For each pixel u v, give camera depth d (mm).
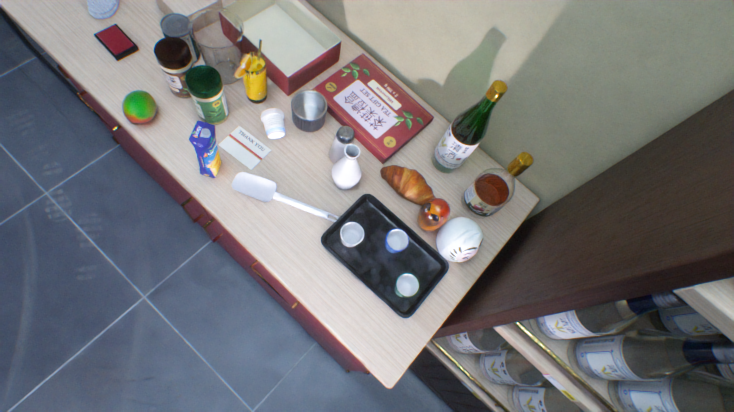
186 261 1680
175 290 1632
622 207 608
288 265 876
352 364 1234
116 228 1681
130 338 1545
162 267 1655
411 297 890
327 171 971
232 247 1346
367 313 866
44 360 1476
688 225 418
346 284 881
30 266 1579
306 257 888
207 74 870
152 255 1666
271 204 919
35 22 989
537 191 1034
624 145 786
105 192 1727
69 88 1712
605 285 473
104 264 1624
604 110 766
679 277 391
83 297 1570
